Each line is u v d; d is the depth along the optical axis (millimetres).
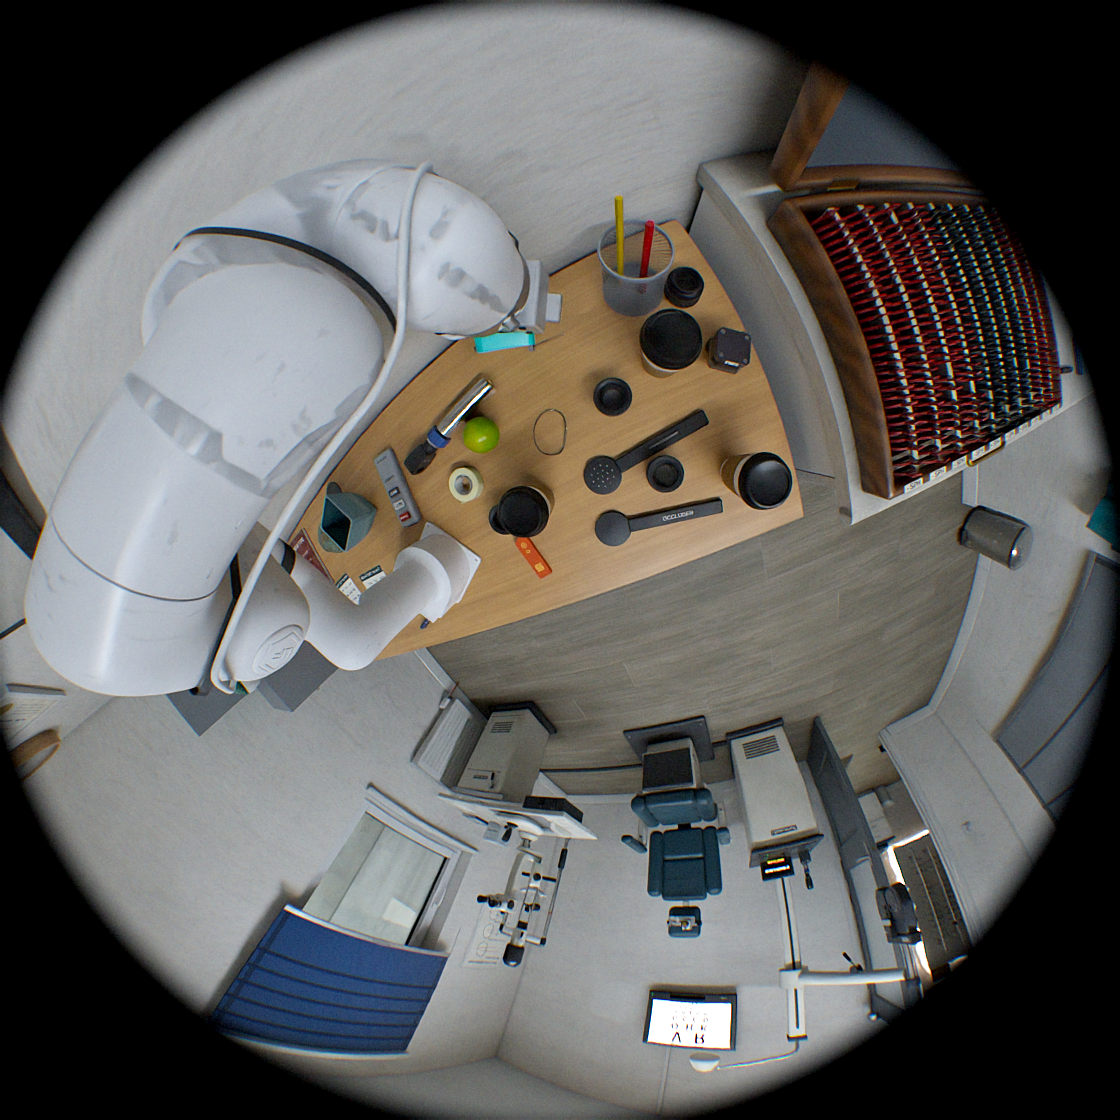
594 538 423
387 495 481
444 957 658
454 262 72
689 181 132
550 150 89
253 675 106
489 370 347
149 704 371
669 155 97
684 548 394
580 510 409
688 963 656
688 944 787
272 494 79
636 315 268
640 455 348
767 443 298
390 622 327
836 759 1009
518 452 393
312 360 57
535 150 87
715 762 1750
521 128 64
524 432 378
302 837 659
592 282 262
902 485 164
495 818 1133
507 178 112
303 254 56
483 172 99
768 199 103
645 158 103
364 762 1137
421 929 786
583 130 71
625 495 384
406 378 382
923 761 762
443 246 64
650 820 1307
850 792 792
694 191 148
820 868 776
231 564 90
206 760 493
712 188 123
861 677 1123
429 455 398
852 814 718
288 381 54
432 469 436
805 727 1399
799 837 735
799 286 148
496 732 1703
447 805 1419
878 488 187
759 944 562
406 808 1188
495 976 750
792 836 763
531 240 204
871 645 1027
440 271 73
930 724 893
